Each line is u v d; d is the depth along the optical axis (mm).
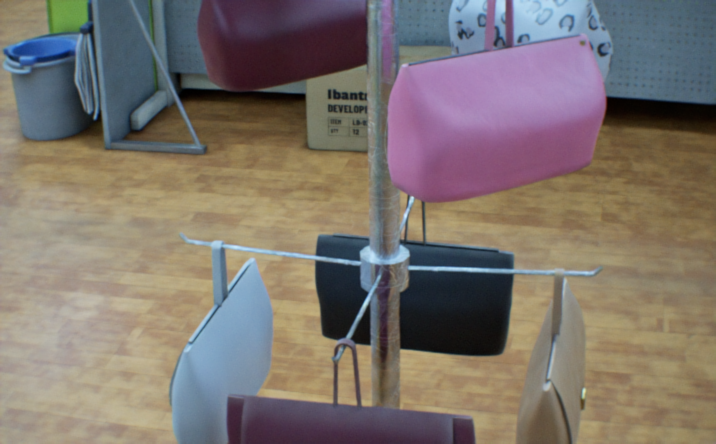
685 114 4027
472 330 1488
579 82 1066
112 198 3476
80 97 3936
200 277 3018
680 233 3184
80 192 3522
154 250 3162
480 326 1484
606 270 3002
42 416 2460
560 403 1212
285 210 3372
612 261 3046
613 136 3843
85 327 2798
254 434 1185
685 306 2821
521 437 1227
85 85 3792
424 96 998
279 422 1178
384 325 1317
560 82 1056
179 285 2981
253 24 1288
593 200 3391
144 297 2928
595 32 1210
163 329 2785
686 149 3734
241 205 3410
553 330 1279
